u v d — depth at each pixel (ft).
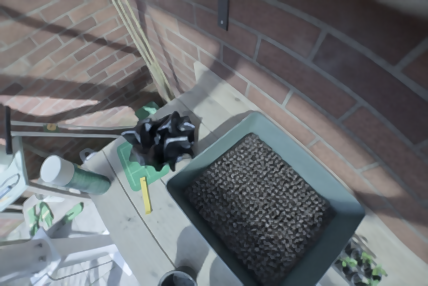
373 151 0.765
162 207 1.366
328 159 1.102
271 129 1.267
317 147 1.125
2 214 2.820
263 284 0.965
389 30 0.425
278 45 0.859
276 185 1.252
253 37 0.955
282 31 0.781
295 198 1.171
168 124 1.428
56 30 1.917
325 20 0.583
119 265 3.368
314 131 1.058
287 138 1.182
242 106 1.460
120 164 1.546
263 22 0.828
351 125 0.800
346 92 0.717
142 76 3.765
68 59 2.361
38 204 3.263
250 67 1.159
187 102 1.836
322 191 1.182
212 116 1.742
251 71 1.179
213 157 1.329
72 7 1.856
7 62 1.698
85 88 2.972
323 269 0.820
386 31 0.433
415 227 0.730
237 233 1.119
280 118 1.263
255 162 1.308
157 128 1.564
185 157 1.439
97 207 1.372
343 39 0.577
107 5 2.186
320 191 1.201
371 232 1.010
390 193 0.789
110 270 3.345
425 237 0.708
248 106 1.386
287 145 1.224
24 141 2.506
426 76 0.412
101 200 1.399
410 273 0.864
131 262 1.178
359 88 0.651
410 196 0.678
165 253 1.225
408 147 0.584
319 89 0.835
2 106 1.955
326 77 0.758
